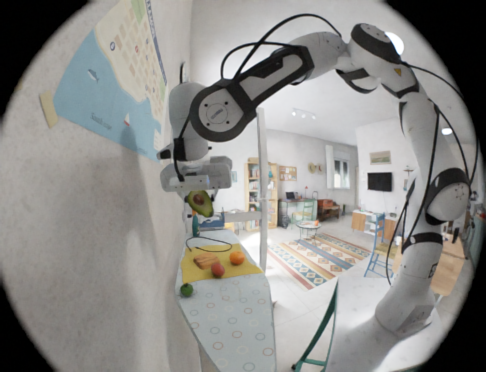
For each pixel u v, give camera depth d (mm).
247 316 330
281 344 755
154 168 482
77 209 115
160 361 192
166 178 364
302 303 1193
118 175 232
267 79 172
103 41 59
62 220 85
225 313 344
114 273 179
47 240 57
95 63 75
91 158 142
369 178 2596
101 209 173
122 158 244
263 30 750
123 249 231
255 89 180
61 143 75
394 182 1978
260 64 149
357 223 2772
